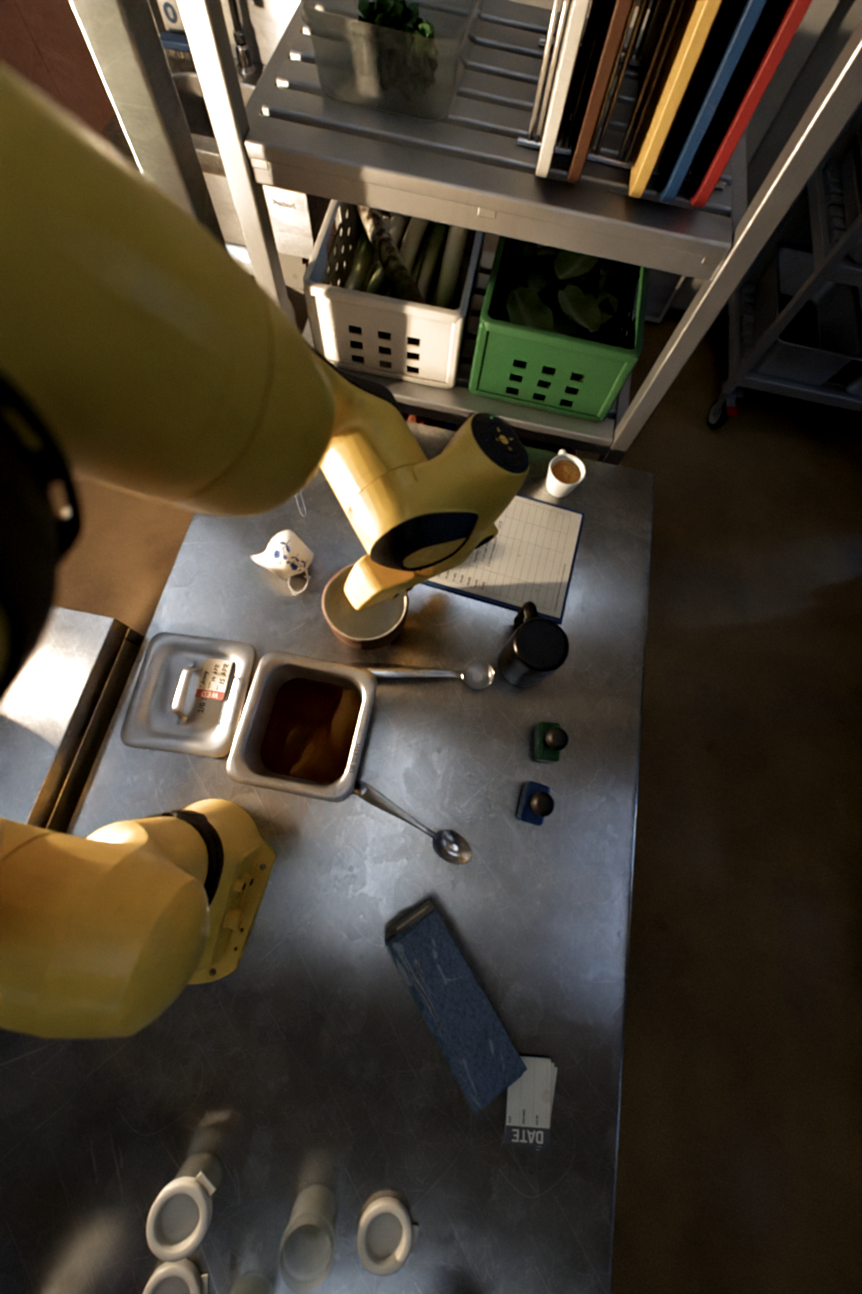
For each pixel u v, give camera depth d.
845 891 1.500
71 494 0.133
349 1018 0.595
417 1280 0.527
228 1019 0.585
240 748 0.585
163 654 0.709
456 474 0.410
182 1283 0.511
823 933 1.459
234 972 0.600
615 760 0.715
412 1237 0.531
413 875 0.648
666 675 1.672
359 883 0.640
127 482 0.185
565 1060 0.598
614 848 0.678
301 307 1.759
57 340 0.129
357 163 0.576
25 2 1.142
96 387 0.142
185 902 0.315
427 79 0.617
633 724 0.734
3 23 1.184
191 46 0.502
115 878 0.303
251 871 0.625
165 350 0.150
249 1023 0.586
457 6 0.693
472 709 0.722
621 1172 1.249
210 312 0.159
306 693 0.665
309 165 0.585
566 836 0.678
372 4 0.559
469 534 0.449
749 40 0.495
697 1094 1.312
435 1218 0.544
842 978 1.426
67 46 1.202
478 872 0.655
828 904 1.485
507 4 0.705
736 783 1.577
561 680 0.746
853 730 1.662
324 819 0.661
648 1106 1.296
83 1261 0.512
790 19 0.435
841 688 1.706
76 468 0.163
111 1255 0.515
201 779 0.665
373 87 0.622
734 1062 1.341
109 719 0.707
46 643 0.655
